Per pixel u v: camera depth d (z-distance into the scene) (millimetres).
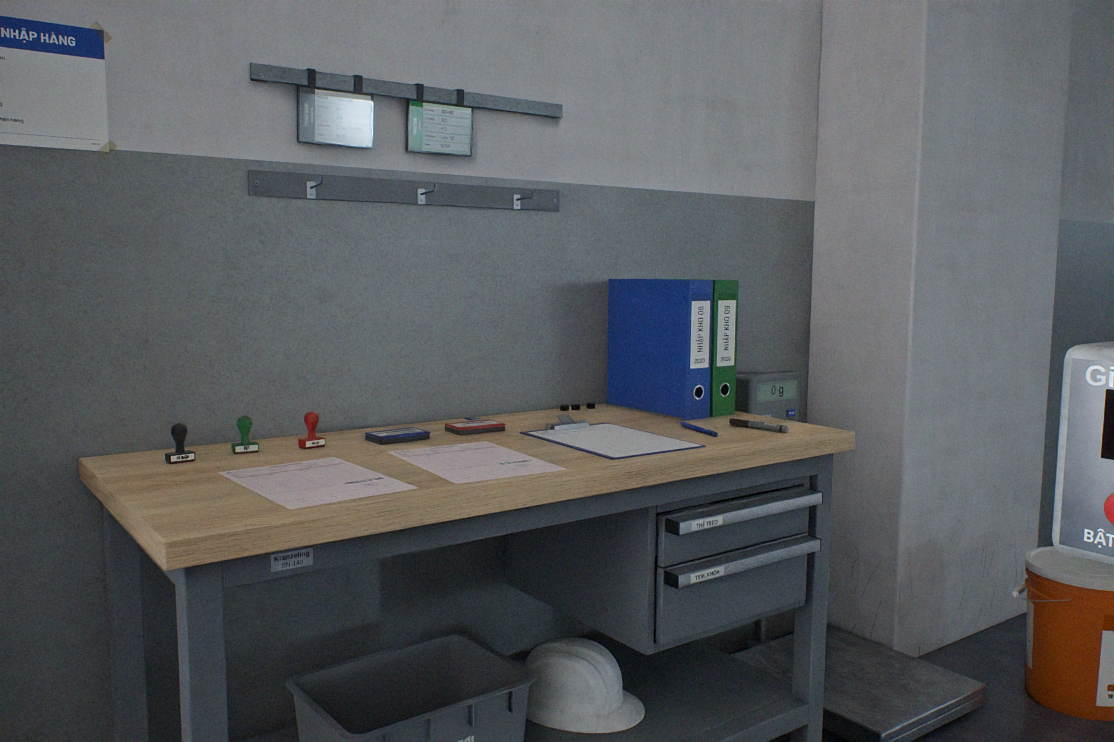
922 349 2603
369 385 1999
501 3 2100
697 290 2089
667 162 2440
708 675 2160
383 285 1996
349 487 1442
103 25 1633
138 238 1699
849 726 2205
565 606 1947
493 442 1827
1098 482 666
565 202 2258
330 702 1793
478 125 2095
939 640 2804
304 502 1349
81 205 1639
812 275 2821
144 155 1692
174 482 1472
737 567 1790
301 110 1830
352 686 1821
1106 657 2343
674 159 2453
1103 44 3763
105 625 1730
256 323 1842
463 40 2052
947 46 2535
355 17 1902
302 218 1877
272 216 1840
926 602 2741
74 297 1647
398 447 1770
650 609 1738
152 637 1782
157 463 1613
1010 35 2715
